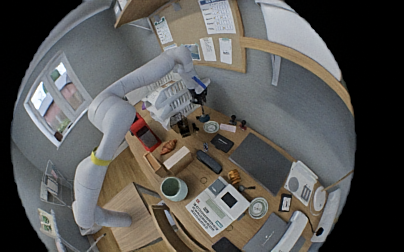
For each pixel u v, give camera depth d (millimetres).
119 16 210
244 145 500
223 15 189
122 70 1127
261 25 136
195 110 783
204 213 352
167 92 556
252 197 369
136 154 683
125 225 401
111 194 1350
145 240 371
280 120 378
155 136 688
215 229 304
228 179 451
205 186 463
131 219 452
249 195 379
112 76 1083
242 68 357
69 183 1132
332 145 119
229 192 359
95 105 167
